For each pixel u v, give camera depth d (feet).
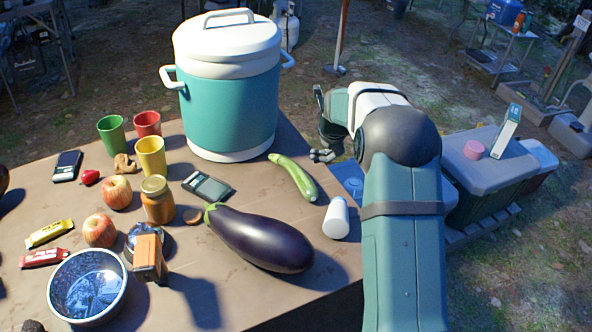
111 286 2.317
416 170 1.299
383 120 1.290
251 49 2.529
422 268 1.287
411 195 1.290
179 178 3.056
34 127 7.084
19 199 2.594
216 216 2.595
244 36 2.562
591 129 10.118
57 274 2.109
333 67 10.347
